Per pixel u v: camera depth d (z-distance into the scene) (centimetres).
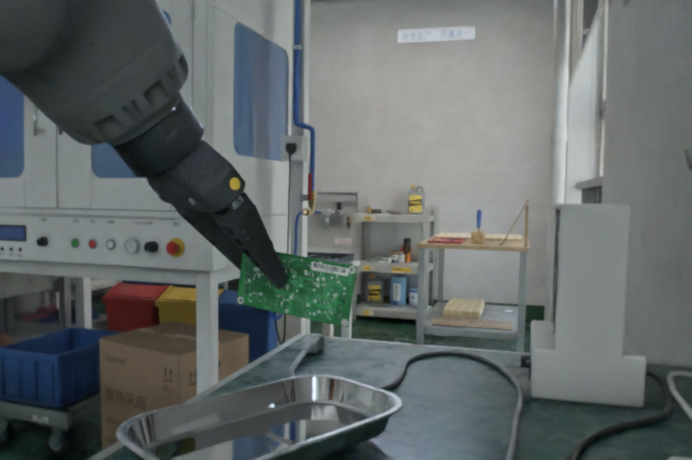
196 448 49.7
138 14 36.7
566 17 303.1
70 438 239.0
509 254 478.2
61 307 294.9
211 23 178.6
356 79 504.8
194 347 206.7
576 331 66.2
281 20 226.6
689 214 100.9
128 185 190.0
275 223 228.2
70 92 36.1
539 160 467.5
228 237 51.4
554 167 309.0
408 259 490.5
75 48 34.6
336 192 508.2
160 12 39.2
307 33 218.3
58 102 36.7
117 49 35.9
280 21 225.7
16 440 235.0
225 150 188.3
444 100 485.4
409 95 493.1
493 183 478.4
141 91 37.6
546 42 460.7
